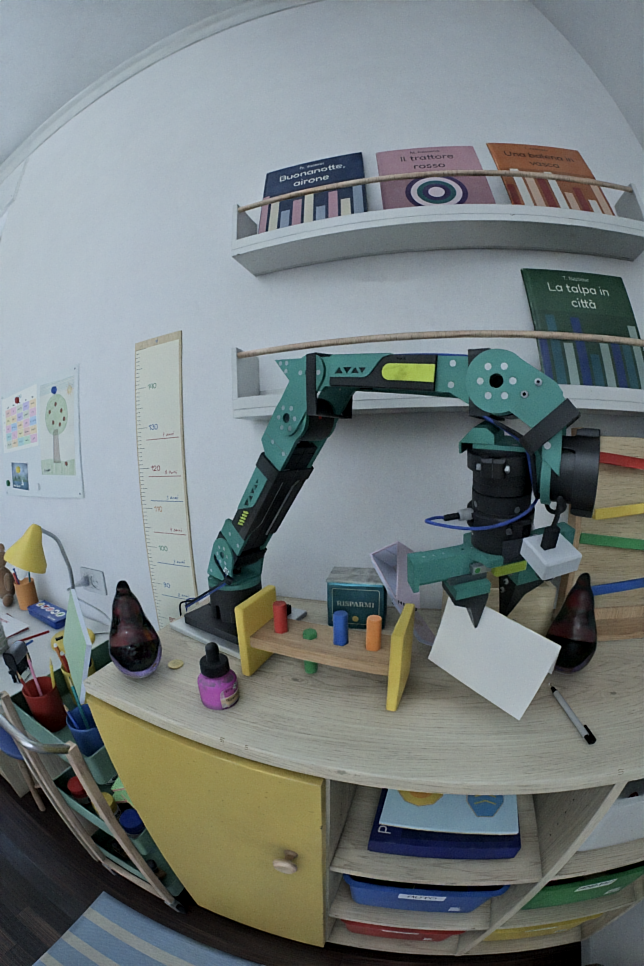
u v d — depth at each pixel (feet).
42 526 3.443
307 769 1.001
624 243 1.231
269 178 2.037
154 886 1.580
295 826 1.046
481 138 1.538
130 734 1.269
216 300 2.361
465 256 1.783
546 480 0.799
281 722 1.209
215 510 2.587
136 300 2.603
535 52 1.046
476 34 1.167
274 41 1.759
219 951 1.293
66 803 1.817
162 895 1.606
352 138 1.833
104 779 1.459
